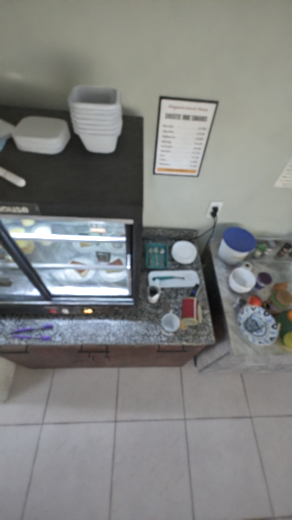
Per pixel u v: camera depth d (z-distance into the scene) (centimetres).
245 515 134.1
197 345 114.5
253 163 101.8
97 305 96.3
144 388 168.8
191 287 120.1
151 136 90.6
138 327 105.0
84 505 131.1
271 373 182.5
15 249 65.1
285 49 69.6
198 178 107.6
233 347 107.1
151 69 72.9
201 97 79.8
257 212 127.3
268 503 137.9
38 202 48.9
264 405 168.7
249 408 166.8
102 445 147.5
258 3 61.6
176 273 124.2
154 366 165.0
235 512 134.4
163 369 177.6
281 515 135.3
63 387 164.9
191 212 126.0
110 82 75.5
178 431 155.2
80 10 61.8
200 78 75.2
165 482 139.6
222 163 101.4
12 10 61.5
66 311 98.4
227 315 116.6
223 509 134.8
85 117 53.3
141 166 60.1
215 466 146.0
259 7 62.2
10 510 127.6
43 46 67.7
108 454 145.1
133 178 56.7
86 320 104.9
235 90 78.3
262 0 61.1
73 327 102.5
